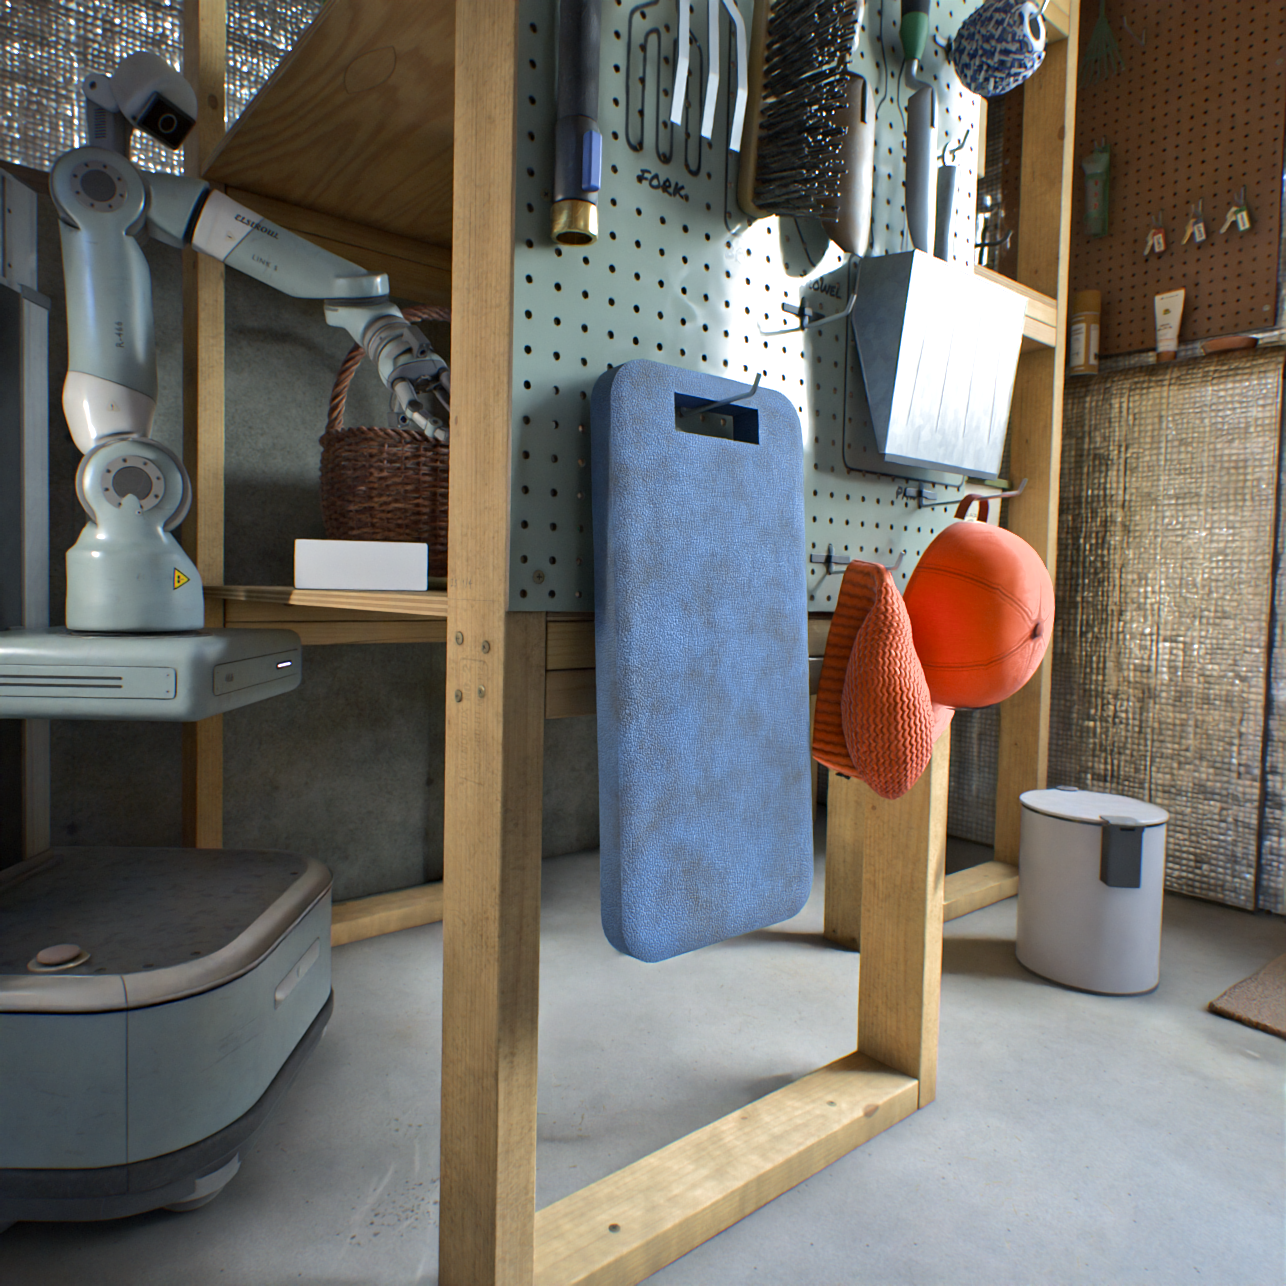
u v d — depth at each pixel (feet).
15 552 3.351
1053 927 4.565
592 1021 4.067
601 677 2.167
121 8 4.868
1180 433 5.898
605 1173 3.017
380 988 4.350
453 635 2.348
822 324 2.811
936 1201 2.916
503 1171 2.228
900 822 3.464
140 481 2.998
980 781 7.018
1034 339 5.736
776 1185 2.904
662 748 2.195
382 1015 4.080
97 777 4.655
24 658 2.844
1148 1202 2.935
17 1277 2.519
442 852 5.948
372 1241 2.684
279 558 5.185
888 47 2.955
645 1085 3.555
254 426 5.062
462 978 2.330
